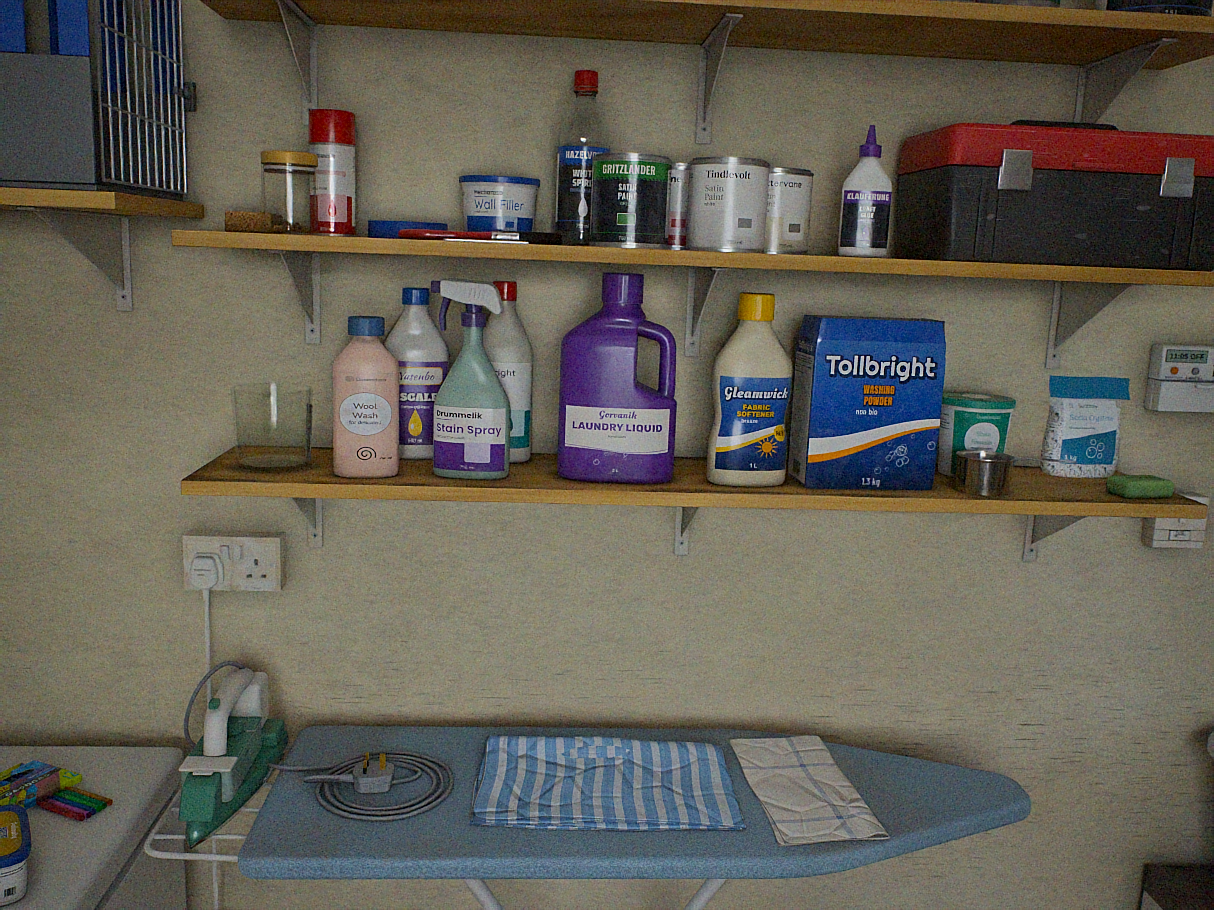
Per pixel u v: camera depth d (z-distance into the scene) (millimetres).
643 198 1385
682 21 1420
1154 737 1836
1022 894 1878
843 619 1759
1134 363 1708
